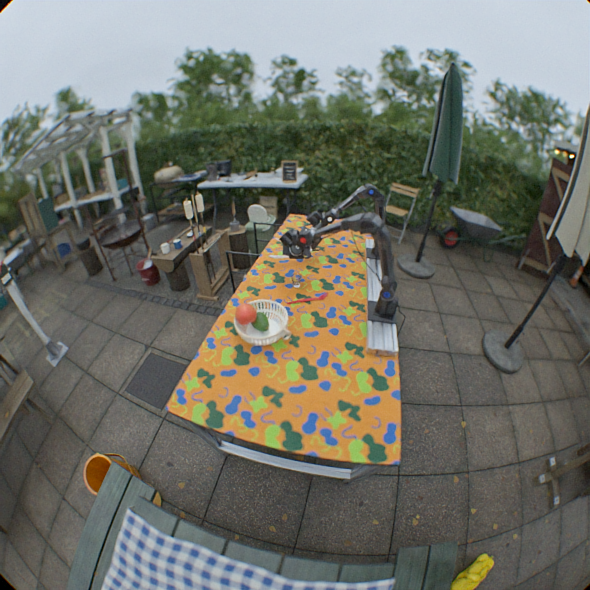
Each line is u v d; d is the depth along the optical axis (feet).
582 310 6.520
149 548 0.873
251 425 2.121
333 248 4.953
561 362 4.566
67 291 7.361
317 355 2.839
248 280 4.026
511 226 10.273
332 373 2.635
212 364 2.684
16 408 1.972
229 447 3.225
